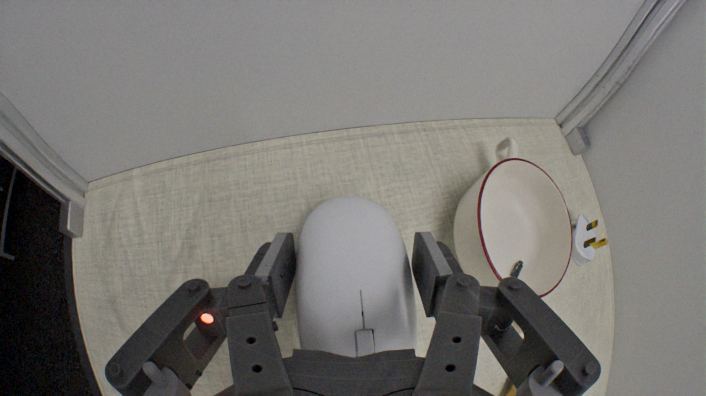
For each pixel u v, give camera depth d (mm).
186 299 67
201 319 71
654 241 110
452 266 96
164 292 144
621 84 145
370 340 94
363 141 212
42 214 726
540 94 213
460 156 219
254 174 190
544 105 236
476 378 142
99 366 88
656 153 107
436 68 166
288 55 133
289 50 129
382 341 95
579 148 237
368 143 212
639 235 142
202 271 156
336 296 99
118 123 125
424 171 208
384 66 157
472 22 127
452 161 216
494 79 185
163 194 173
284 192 187
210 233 168
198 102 143
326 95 172
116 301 129
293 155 200
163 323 54
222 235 169
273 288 88
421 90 187
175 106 138
